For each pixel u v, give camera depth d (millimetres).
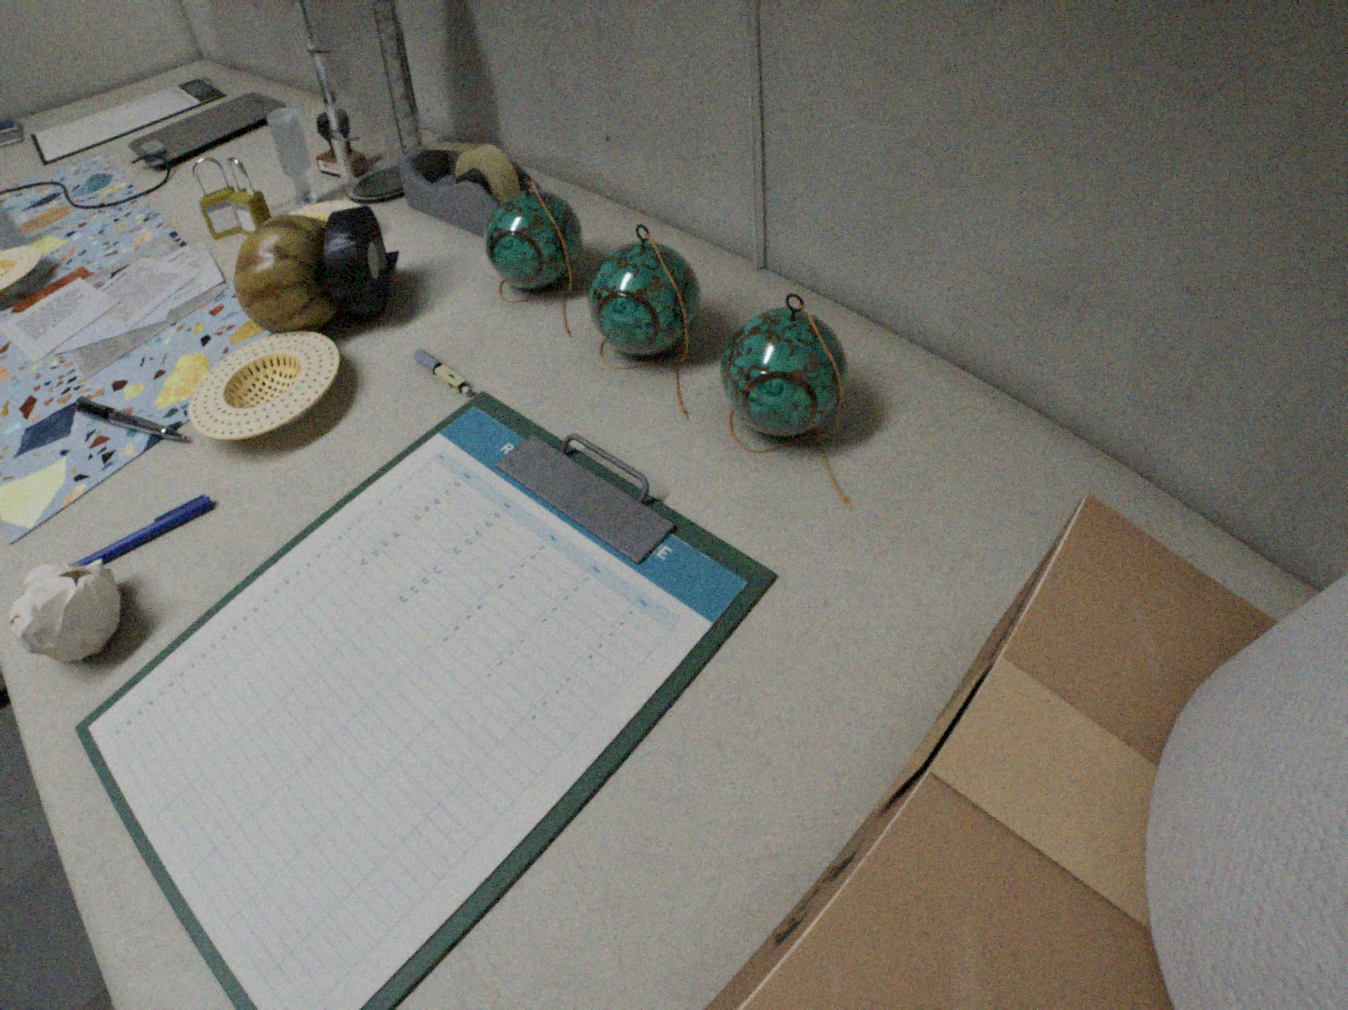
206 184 710
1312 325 276
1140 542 235
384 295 511
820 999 145
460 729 297
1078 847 164
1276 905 111
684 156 529
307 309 451
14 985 850
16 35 955
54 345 501
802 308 361
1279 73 233
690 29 445
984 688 199
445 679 313
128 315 522
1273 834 115
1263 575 348
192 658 313
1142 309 344
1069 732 187
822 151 441
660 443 417
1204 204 285
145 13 1073
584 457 405
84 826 255
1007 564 360
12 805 1028
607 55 512
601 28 497
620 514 373
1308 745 114
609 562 357
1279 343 293
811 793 283
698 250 559
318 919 237
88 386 462
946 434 424
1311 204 250
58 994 846
